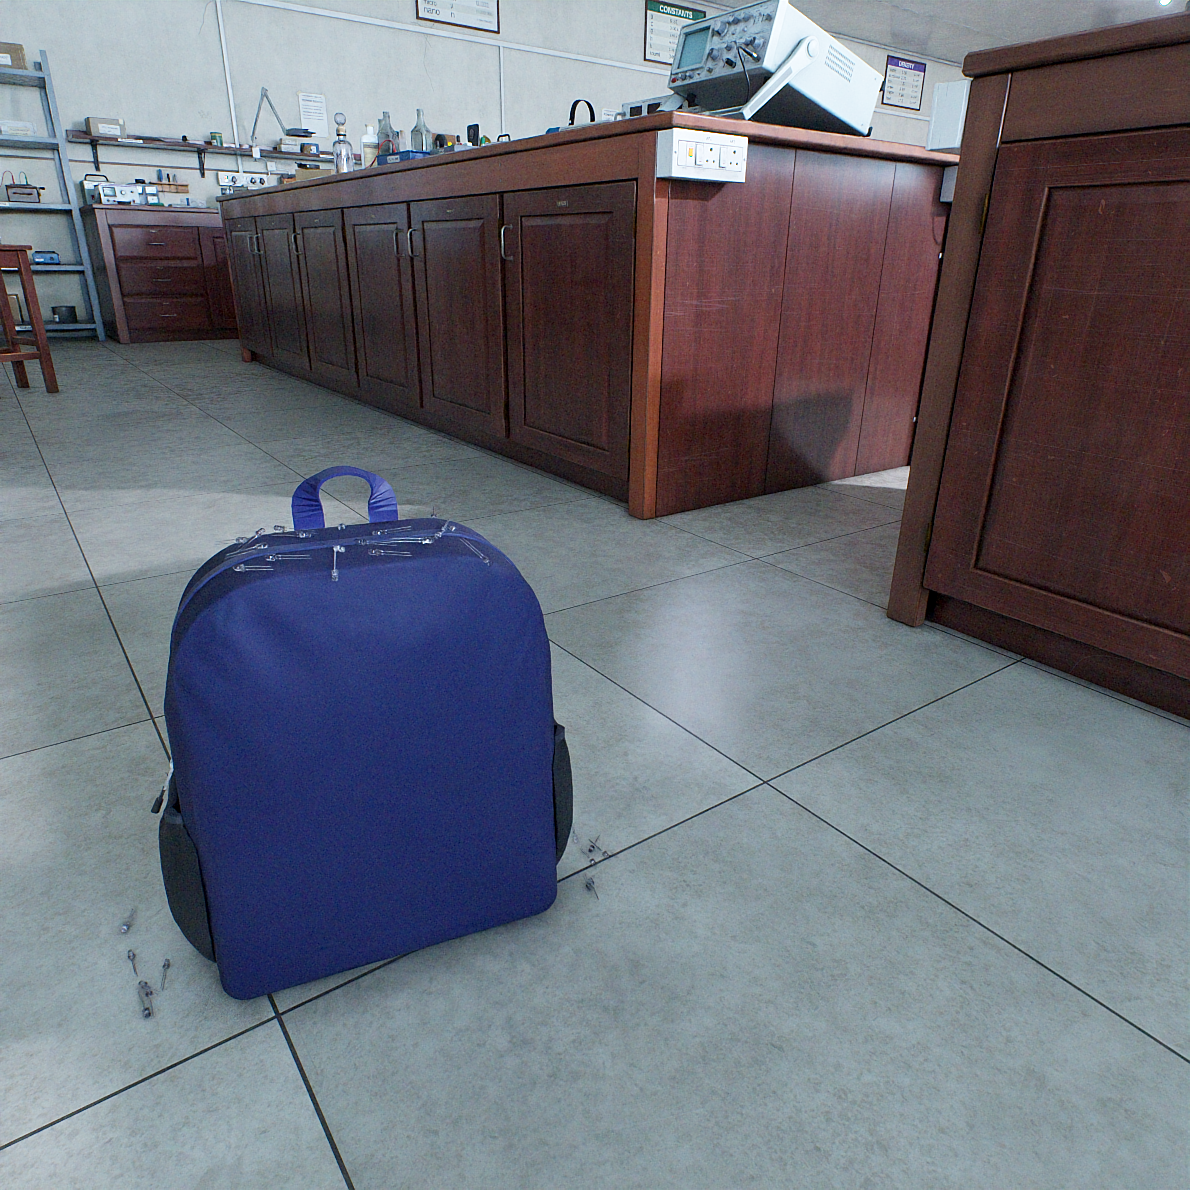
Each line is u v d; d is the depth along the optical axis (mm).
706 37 1990
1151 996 744
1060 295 1154
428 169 2578
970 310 1279
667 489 2080
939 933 810
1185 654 1124
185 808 653
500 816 740
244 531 1938
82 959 765
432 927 761
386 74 6812
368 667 637
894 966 772
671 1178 591
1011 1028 711
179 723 618
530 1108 638
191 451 2700
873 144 2041
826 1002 733
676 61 2054
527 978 752
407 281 2862
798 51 1844
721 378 2069
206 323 5955
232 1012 714
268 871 668
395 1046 686
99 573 1674
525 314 2296
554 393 2262
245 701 610
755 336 2091
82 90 5718
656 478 2049
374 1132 619
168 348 5501
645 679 1289
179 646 597
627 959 775
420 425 3166
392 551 646
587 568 1743
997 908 843
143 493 2227
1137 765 1088
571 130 1962
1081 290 1131
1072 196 1119
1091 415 1155
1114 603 1186
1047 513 1233
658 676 1299
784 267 2075
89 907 825
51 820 950
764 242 2010
